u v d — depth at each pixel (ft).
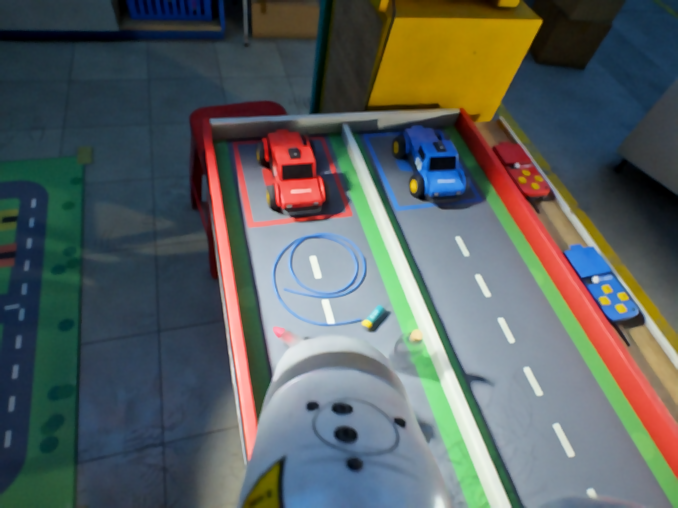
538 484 1.967
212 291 4.586
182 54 7.044
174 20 7.067
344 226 2.709
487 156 3.139
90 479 3.443
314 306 2.343
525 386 2.244
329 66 4.104
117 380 3.916
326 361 0.655
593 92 8.267
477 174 3.192
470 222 2.889
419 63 3.099
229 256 2.280
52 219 4.808
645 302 5.359
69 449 3.531
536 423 2.136
